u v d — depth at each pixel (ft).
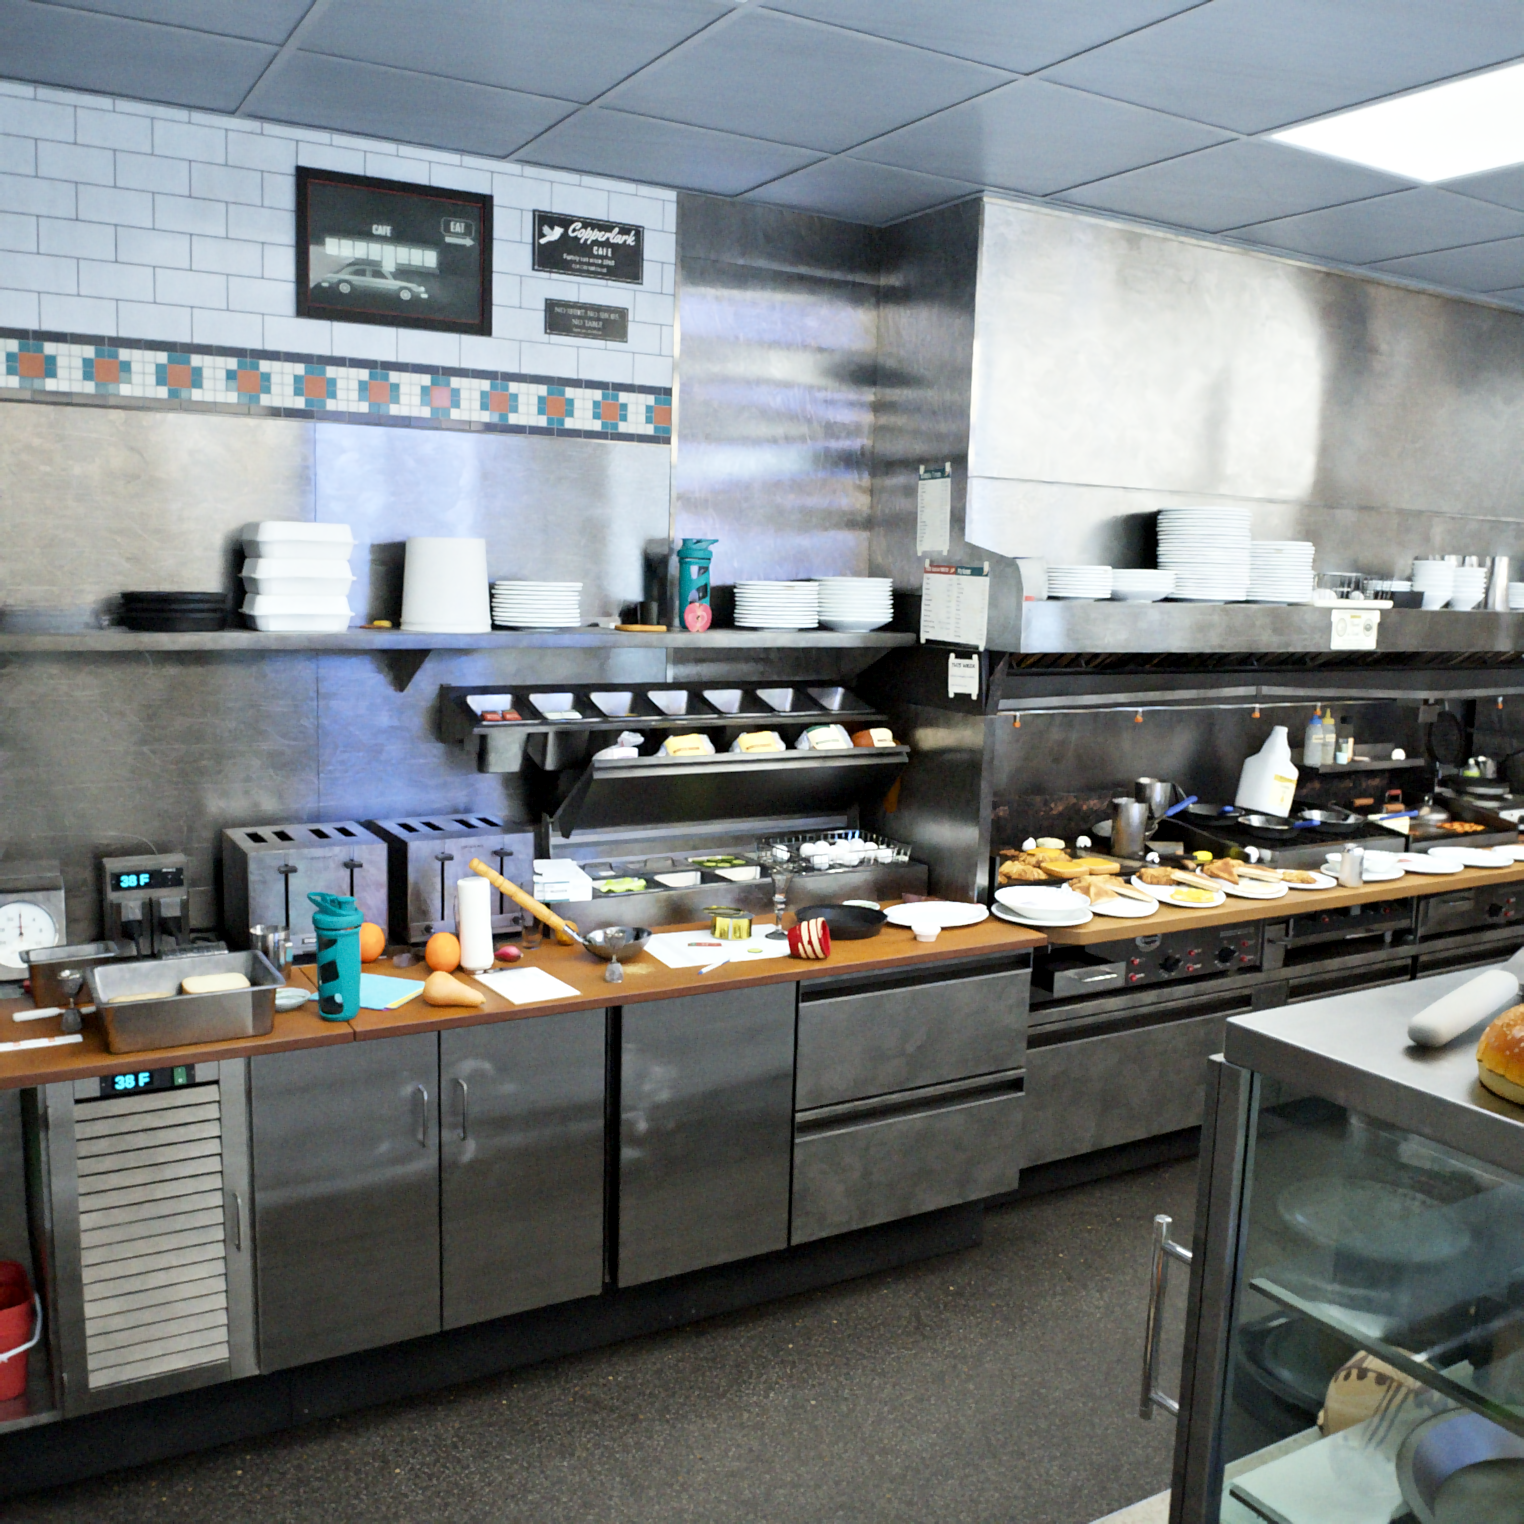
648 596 12.508
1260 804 15.771
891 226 13.063
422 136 10.736
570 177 11.643
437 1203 9.289
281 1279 8.825
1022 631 11.768
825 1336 10.818
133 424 10.247
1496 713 18.417
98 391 10.100
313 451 10.913
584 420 11.990
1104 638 12.243
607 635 11.250
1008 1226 12.746
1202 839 14.513
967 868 12.378
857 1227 11.098
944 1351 10.649
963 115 9.889
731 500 12.793
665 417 12.361
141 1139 8.329
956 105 9.638
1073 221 12.496
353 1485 8.860
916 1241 11.994
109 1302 8.362
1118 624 12.303
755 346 12.708
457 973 10.021
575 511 12.060
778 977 10.288
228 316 10.472
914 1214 11.384
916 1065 11.178
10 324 9.760
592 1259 9.934
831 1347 10.665
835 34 8.443
